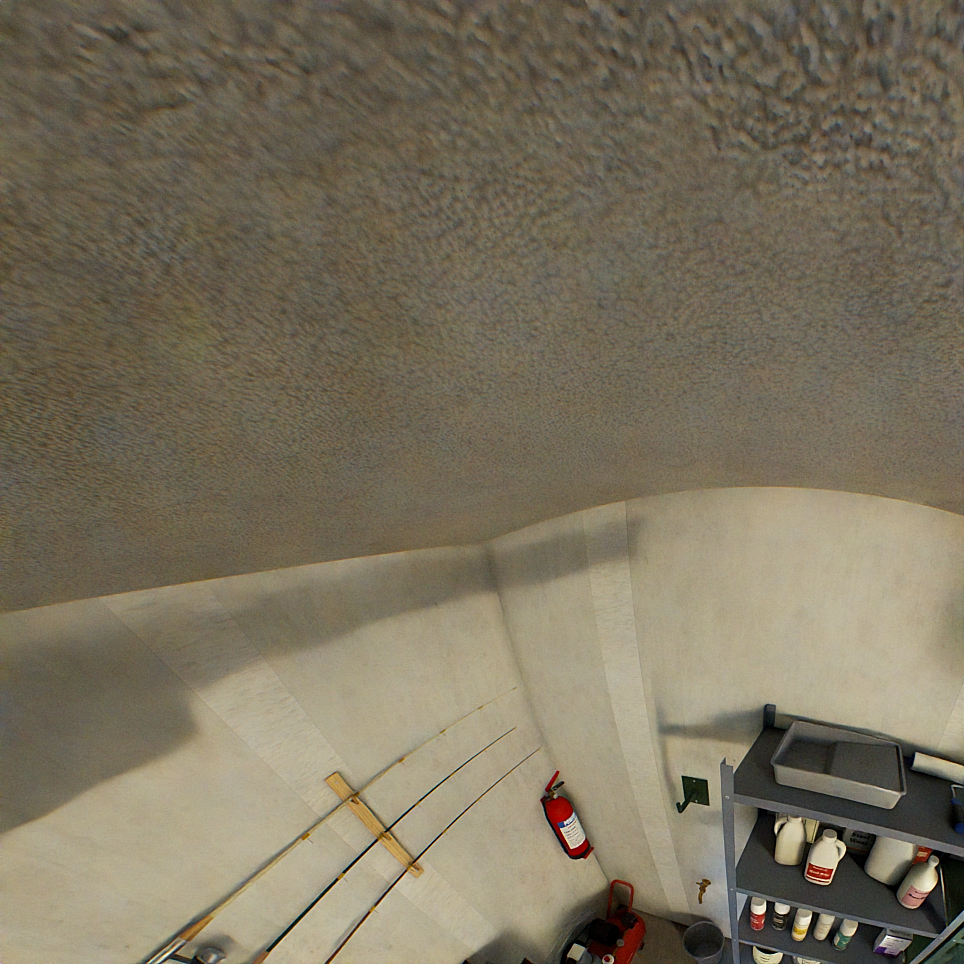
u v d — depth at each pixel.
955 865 1.211
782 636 0.799
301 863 0.391
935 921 1.022
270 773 0.293
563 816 1.408
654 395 0.157
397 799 0.668
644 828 1.606
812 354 0.108
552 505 0.460
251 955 0.269
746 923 1.412
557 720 1.193
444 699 0.744
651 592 0.751
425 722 0.701
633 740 1.196
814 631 0.769
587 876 1.935
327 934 0.466
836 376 0.131
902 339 0.082
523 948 1.425
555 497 0.413
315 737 0.378
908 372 0.112
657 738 1.167
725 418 0.213
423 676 0.636
